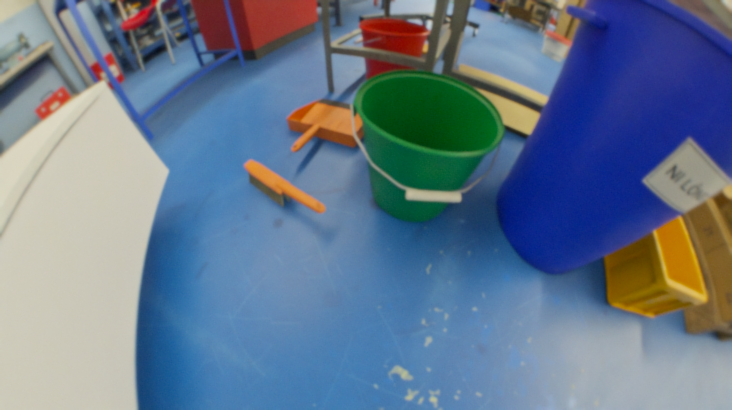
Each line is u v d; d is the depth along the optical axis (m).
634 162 0.178
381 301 0.427
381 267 0.468
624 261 0.380
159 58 1.585
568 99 0.265
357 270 0.463
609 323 0.356
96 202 0.221
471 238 0.511
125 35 1.344
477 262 0.477
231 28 0.858
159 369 0.281
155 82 1.127
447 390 0.322
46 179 0.121
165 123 0.776
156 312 0.354
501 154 0.687
